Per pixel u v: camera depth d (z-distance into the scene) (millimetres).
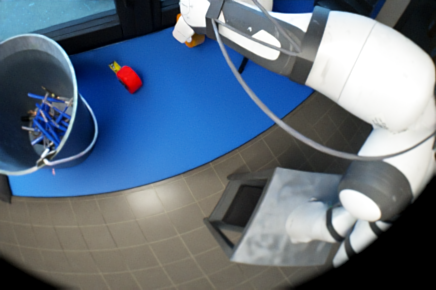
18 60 383
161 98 519
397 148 60
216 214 620
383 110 87
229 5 266
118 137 420
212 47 657
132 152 391
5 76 356
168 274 299
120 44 665
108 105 492
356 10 701
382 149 76
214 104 501
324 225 137
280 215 286
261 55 218
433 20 1371
